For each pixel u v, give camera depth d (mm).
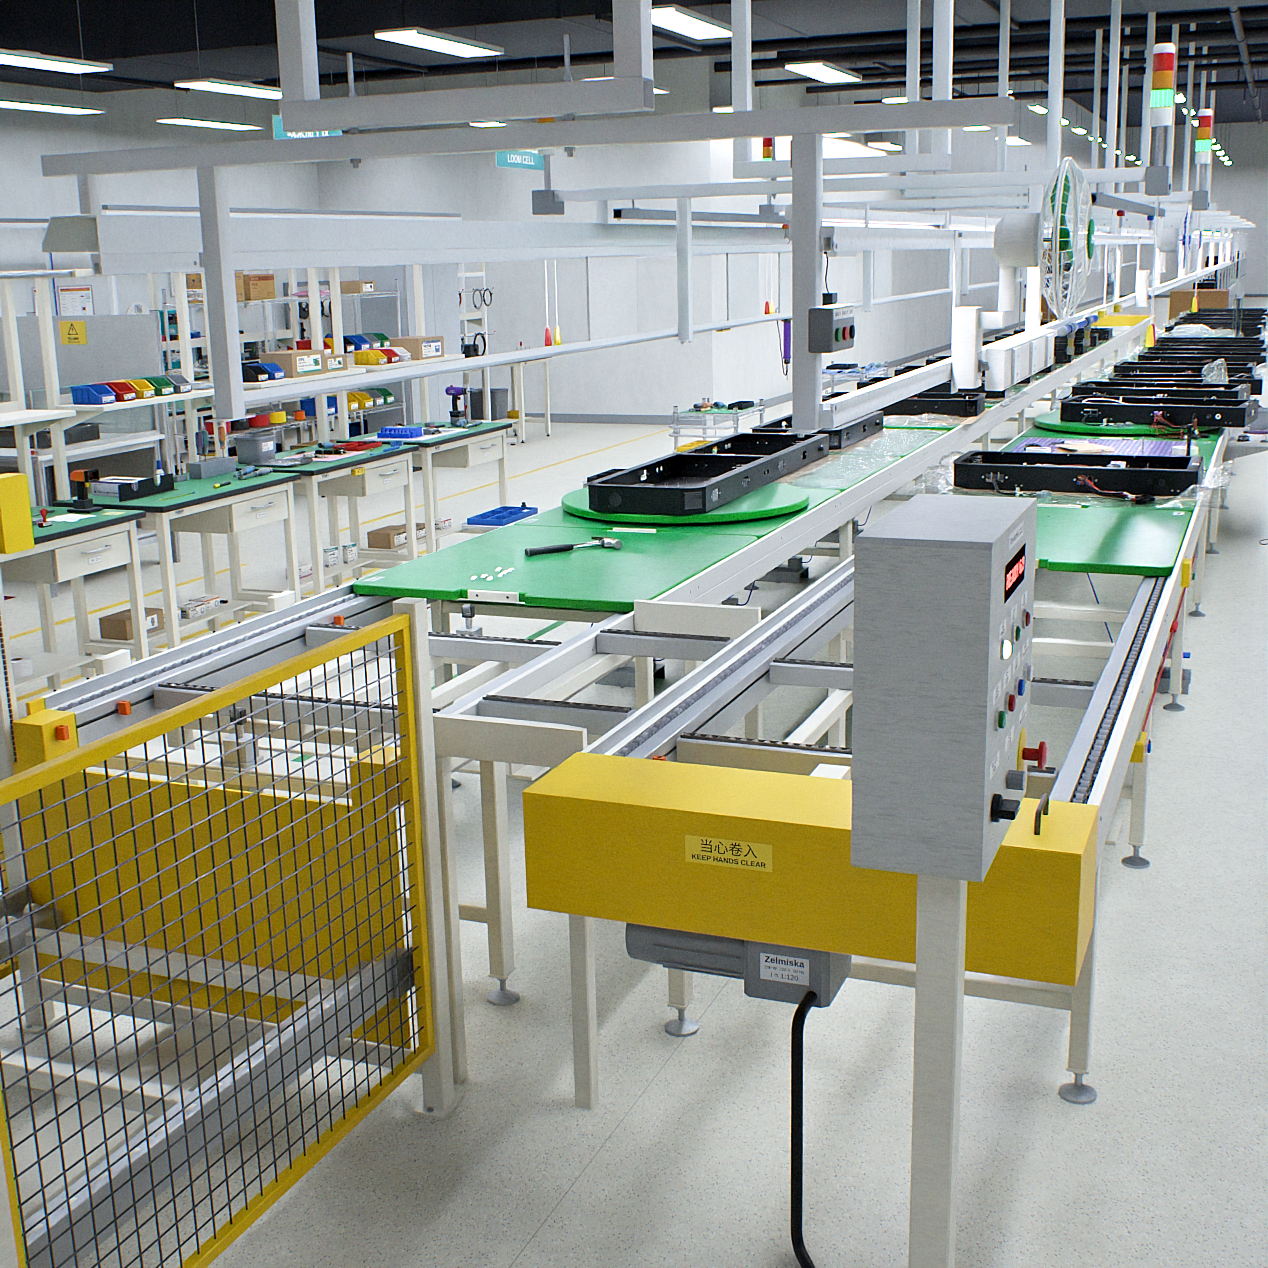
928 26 11274
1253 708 6044
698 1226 2911
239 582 7767
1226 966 3898
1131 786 4499
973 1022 3654
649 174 15994
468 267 16989
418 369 3665
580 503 5934
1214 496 8974
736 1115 3285
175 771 3547
